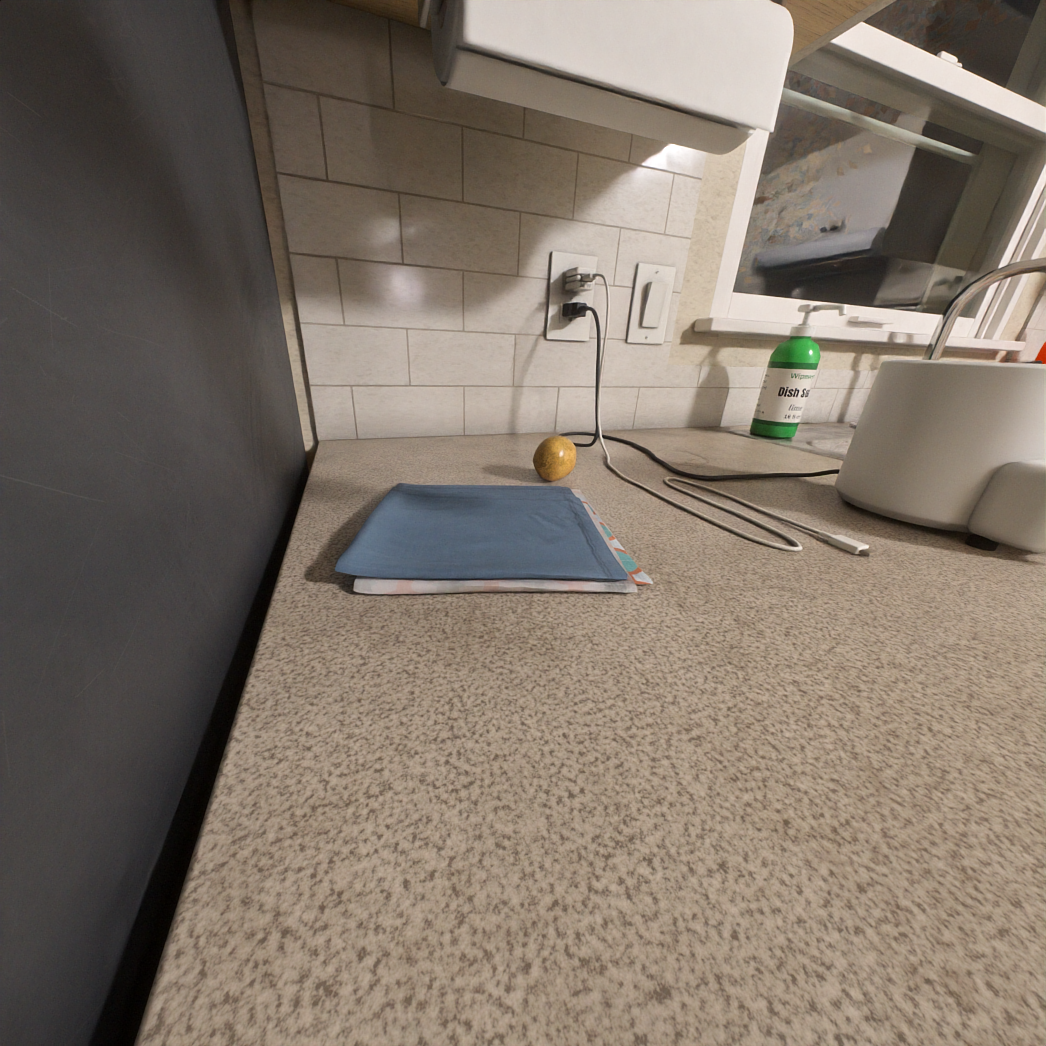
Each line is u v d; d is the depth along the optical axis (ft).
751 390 2.525
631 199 1.838
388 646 0.591
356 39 1.344
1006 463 0.935
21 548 0.263
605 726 0.478
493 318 1.836
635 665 0.573
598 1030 0.264
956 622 0.697
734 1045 0.260
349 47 1.346
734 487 1.372
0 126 0.284
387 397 1.815
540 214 1.735
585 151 1.700
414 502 1.046
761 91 1.097
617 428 2.297
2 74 0.291
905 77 2.212
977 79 2.346
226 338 0.754
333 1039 0.256
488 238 1.704
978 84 2.361
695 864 0.351
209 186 0.754
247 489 0.780
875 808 0.401
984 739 0.480
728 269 2.171
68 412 0.320
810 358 2.021
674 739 0.465
